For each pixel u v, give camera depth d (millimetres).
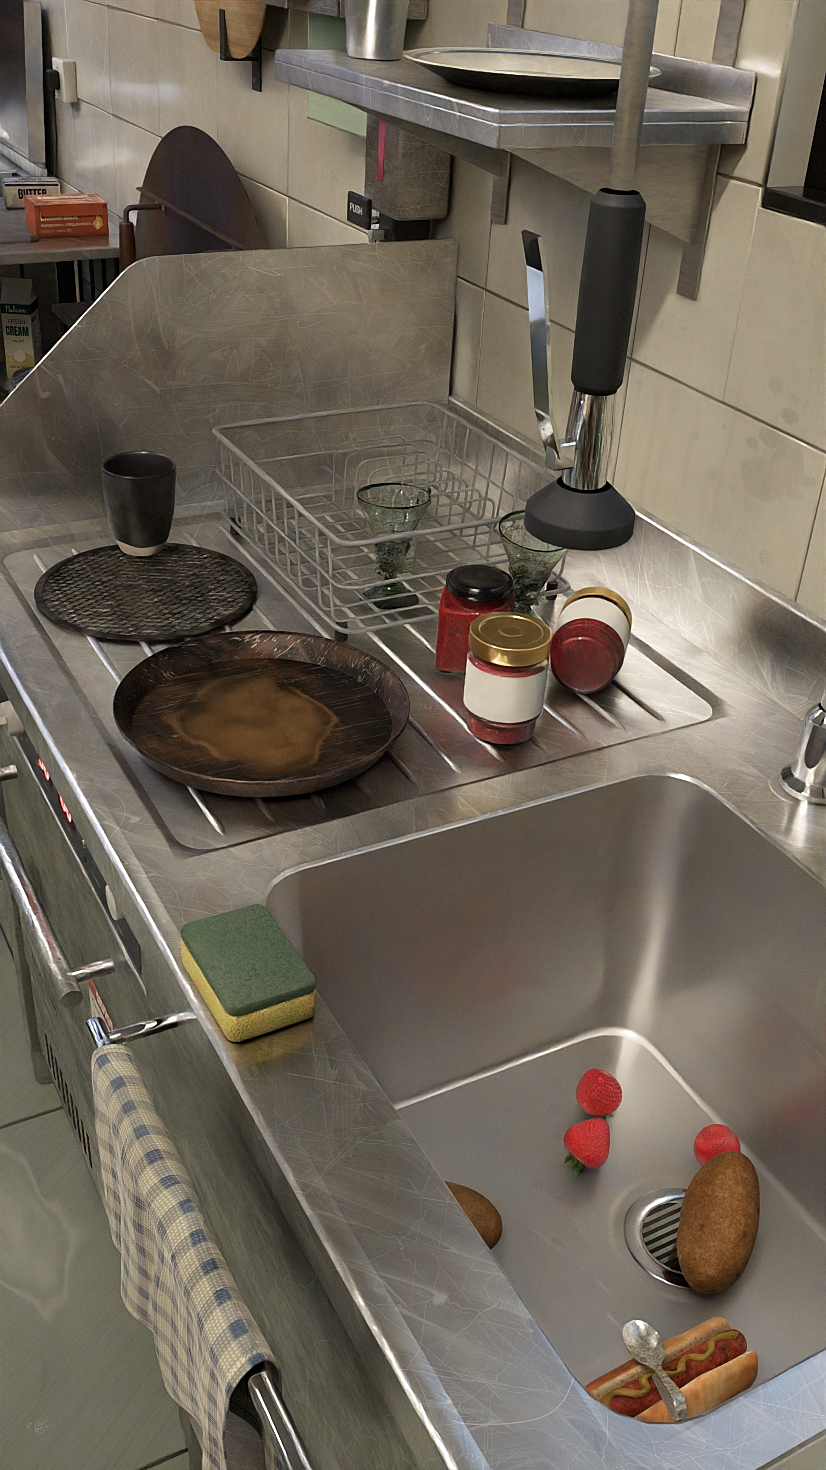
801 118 1181
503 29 1475
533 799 1140
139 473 1520
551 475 1459
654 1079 1281
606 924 1263
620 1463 653
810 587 1253
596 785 1167
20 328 3043
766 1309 1073
